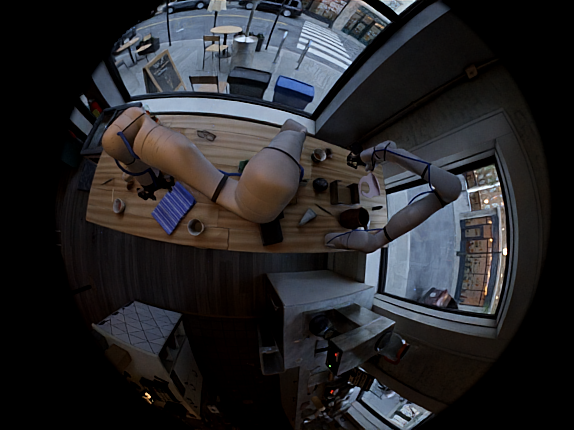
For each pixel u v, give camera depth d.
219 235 0.620
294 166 0.234
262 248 0.695
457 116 0.525
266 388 1.137
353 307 0.872
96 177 0.261
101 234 0.657
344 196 0.934
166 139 0.132
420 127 0.870
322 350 0.521
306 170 0.869
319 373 0.756
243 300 1.464
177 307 1.077
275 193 0.185
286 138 0.313
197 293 1.248
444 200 0.342
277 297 1.059
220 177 0.214
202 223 0.583
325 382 0.761
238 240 0.654
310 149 0.909
